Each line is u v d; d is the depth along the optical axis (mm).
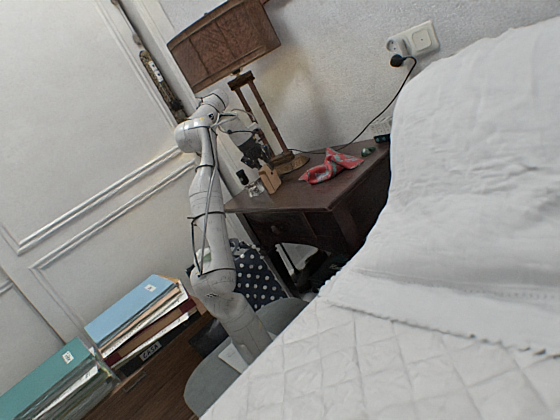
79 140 1635
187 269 1766
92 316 1657
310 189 1388
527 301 571
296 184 1513
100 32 1685
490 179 649
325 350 712
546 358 501
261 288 1605
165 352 1410
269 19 1512
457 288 653
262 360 761
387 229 821
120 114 1731
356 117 1602
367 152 1412
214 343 1487
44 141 1561
